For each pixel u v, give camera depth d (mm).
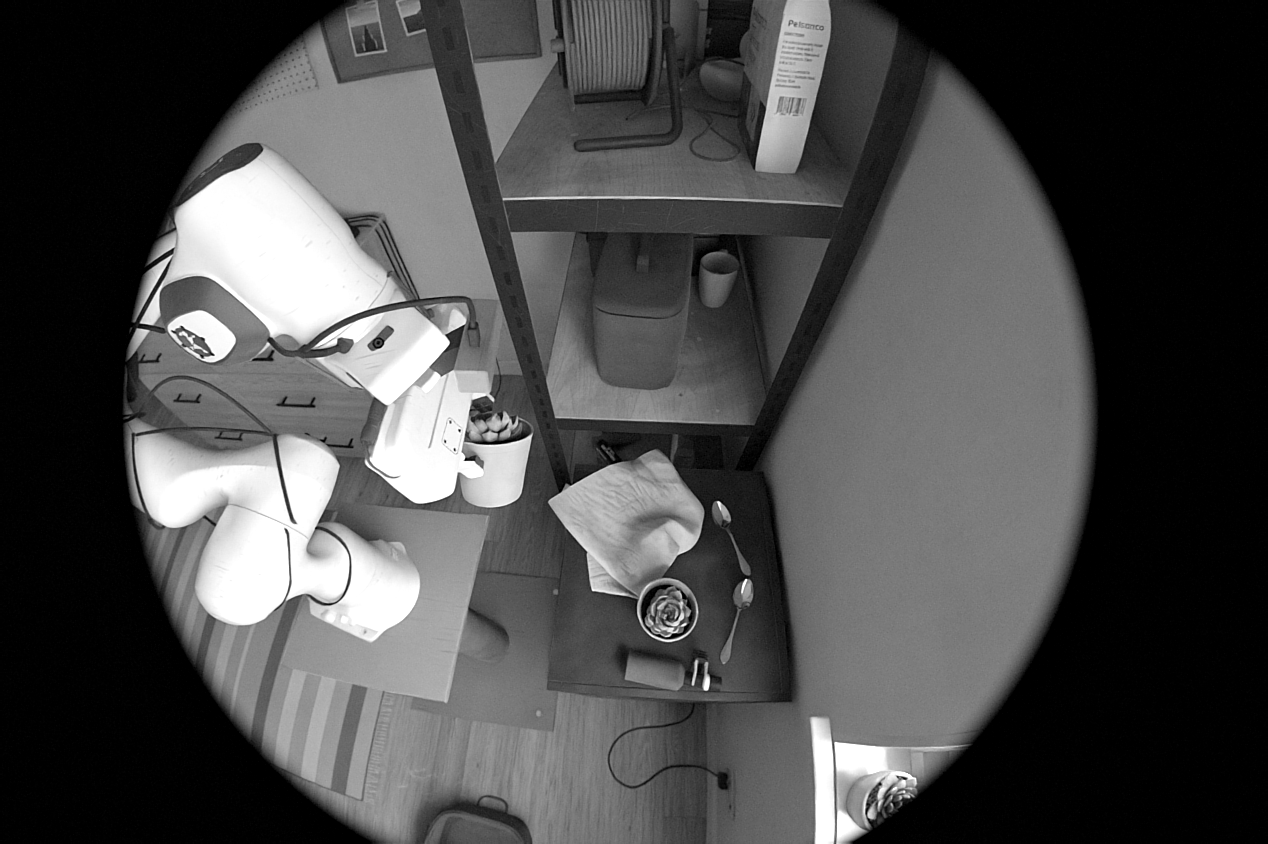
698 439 1259
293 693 1300
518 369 2089
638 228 478
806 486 659
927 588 352
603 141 512
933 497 356
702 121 578
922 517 370
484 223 481
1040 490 238
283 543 467
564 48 434
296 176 241
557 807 1133
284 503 477
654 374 780
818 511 609
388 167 1307
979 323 303
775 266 848
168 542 1618
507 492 461
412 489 338
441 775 1181
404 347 281
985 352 297
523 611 1469
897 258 420
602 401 822
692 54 671
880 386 455
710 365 866
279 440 513
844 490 532
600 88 512
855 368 514
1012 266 264
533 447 1876
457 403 396
